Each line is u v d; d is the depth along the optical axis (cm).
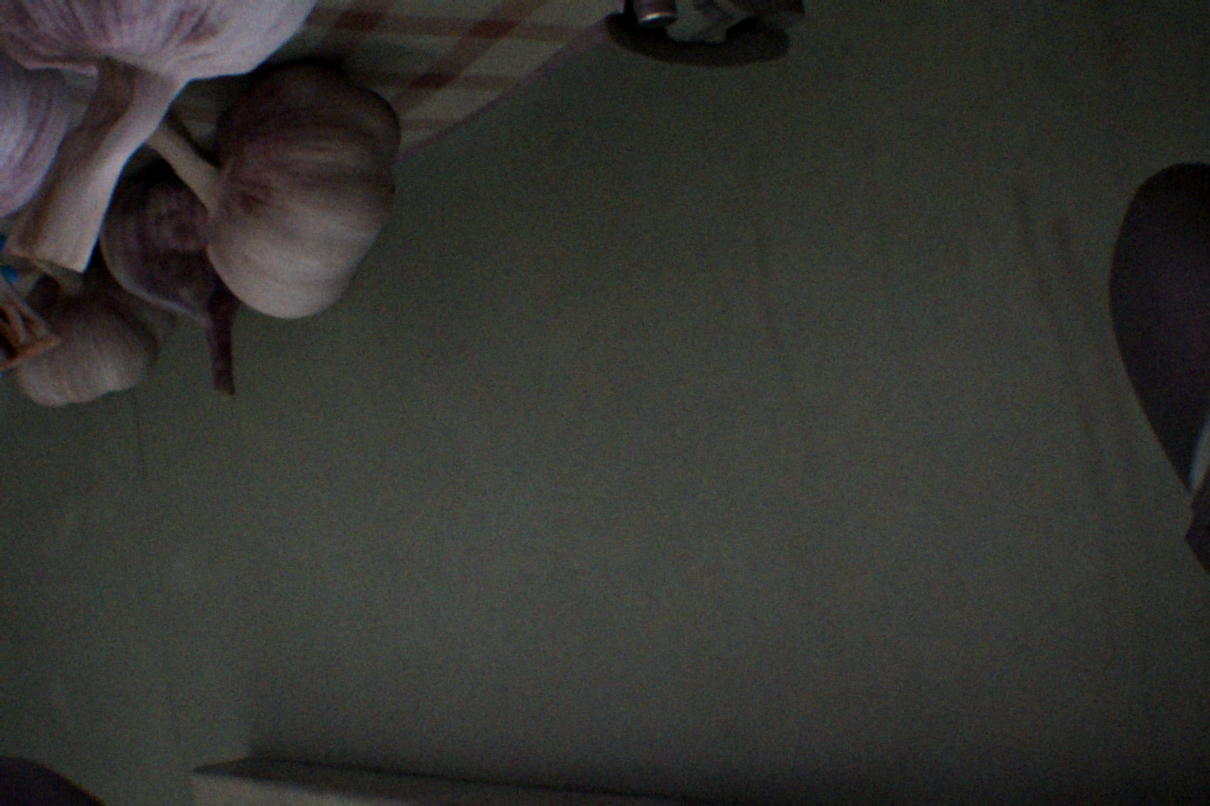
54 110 26.9
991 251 33.6
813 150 38.0
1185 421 12.3
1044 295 32.5
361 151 32.3
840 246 37.4
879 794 37.2
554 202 47.2
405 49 34.2
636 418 44.4
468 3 31.9
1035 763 33.2
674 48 20.3
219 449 70.1
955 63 34.0
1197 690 29.7
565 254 46.9
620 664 45.7
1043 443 32.7
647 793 44.9
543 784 49.5
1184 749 29.9
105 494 84.5
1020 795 33.5
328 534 61.2
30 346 26.9
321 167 31.9
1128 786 31.1
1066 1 31.4
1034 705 33.2
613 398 45.3
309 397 61.9
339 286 33.9
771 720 40.3
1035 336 32.7
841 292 37.5
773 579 40.0
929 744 35.8
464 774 53.6
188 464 73.4
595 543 46.4
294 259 32.5
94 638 88.1
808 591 39.0
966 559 34.6
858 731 37.7
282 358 63.8
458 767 53.9
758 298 40.0
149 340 46.0
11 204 27.8
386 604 57.5
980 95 33.5
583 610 47.1
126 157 21.7
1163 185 13.4
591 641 46.8
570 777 48.2
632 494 44.8
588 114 45.5
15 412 99.9
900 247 35.8
